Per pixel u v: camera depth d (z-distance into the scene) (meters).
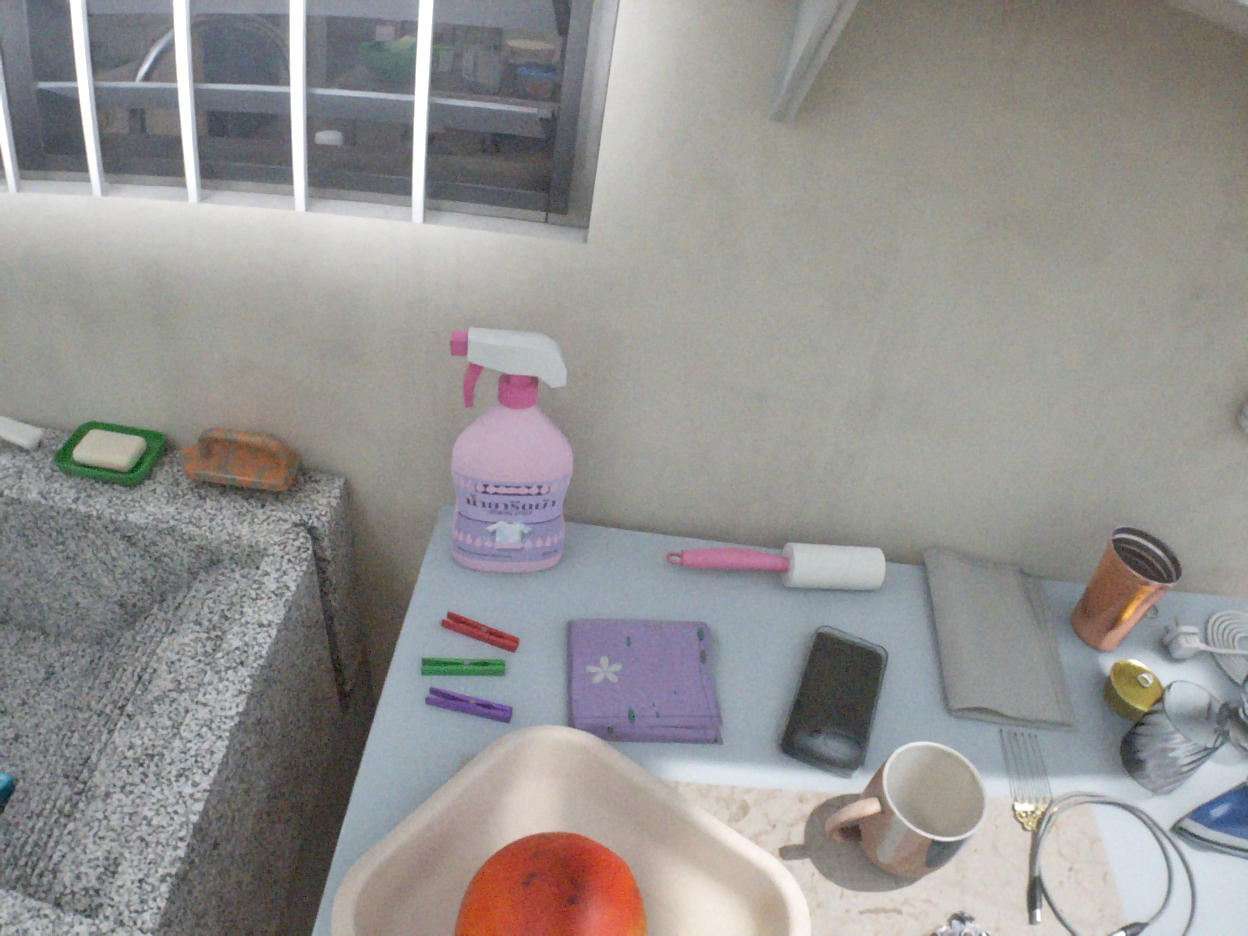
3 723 0.788
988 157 0.633
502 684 0.681
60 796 0.594
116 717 0.649
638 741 0.651
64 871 0.496
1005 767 0.664
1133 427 0.784
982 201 0.657
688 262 0.711
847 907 0.545
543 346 0.657
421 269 0.726
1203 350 0.723
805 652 0.755
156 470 0.825
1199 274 0.675
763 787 0.630
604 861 0.455
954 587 0.822
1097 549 0.889
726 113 0.630
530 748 0.596
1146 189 0.633
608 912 0.426
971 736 0.691
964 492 0.847
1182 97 0.580
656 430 0.819
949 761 0.588
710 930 0.521
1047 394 0.768
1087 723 0.712
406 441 0.843
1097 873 0.574
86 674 0.819
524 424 0.693
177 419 0.841
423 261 0.721
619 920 0.427
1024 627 0.799
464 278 0.730
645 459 0.841
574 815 0.585
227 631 0.675
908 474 0.836
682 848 0.560
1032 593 0.849
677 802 0.568
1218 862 0.583
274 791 0.704
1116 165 0.624
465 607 0.745
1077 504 0.850
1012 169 0.637
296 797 0.775
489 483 0.714
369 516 0.909
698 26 0.590
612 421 0.815
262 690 0.659
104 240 0.713
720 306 0.734
